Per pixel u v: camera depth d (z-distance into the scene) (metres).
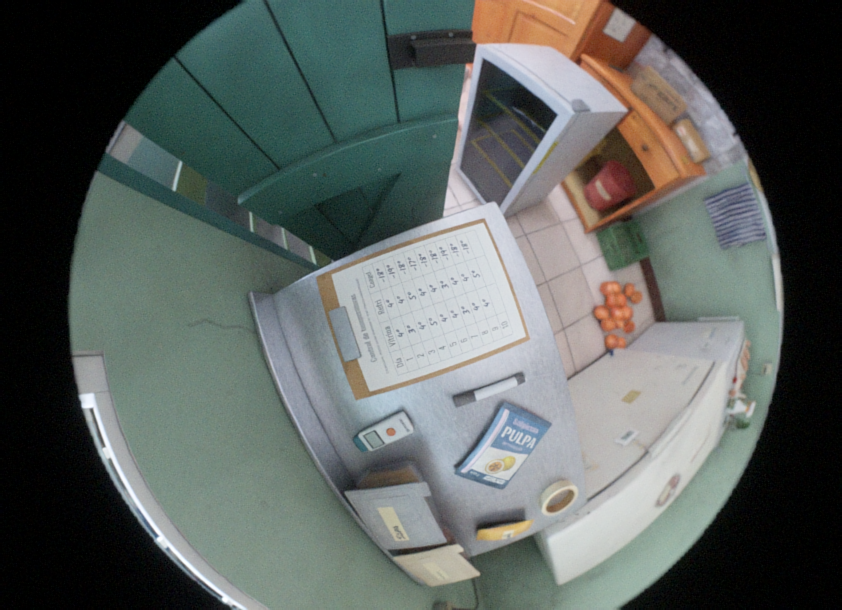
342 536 0.217
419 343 0.335
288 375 0.309
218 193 0.975
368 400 0.335
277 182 0.266
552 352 0.337
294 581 0.091
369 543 0.253
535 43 0.546
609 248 1.135
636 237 1.122
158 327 0.118
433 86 0.206
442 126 0.273
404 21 0.099
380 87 0.190
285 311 0.344
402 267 0.341
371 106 0.218
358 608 0.108
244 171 0.225
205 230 0.215
